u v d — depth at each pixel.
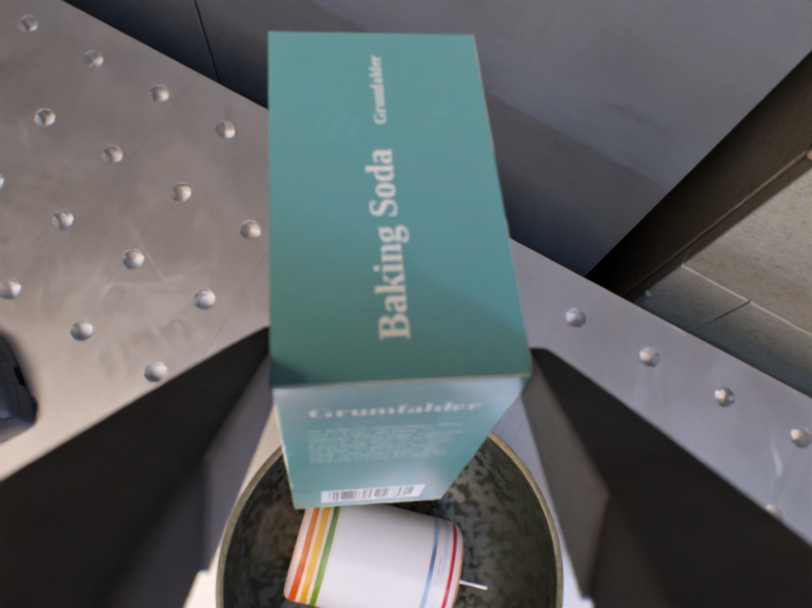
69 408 0.394
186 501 0.084
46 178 0.431
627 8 0.414
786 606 0.068
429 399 0.142
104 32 0.463
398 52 0.169
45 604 0.060
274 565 0.360
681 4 0.393
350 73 0.164
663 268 0.612
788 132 0.475
